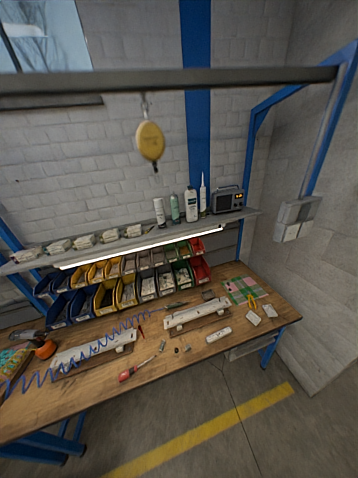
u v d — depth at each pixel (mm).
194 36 682
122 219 987
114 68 663
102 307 959
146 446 1011
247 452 934
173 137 849
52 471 974
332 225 752
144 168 881
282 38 780
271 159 1041
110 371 730
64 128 708
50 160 748
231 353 970
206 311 910
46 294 836
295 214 607
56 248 755
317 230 828
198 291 1127
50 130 696
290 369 1251
